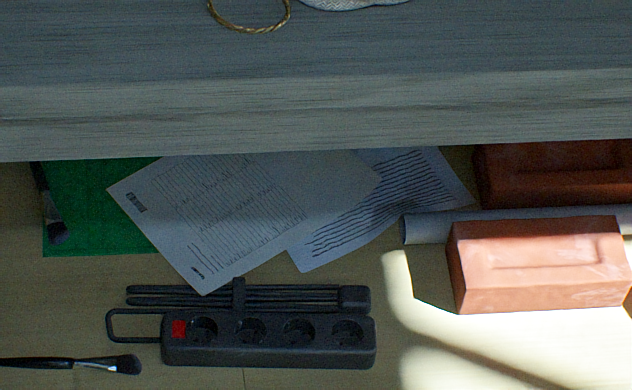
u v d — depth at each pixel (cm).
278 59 124.3
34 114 123.3
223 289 190.3
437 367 187.2
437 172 204.5
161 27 125.3
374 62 125.0
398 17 128.1
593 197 199.7
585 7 130.5
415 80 125.1
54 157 132.2
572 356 189.6
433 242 196.2
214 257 193.3
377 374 185.9
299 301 190.2
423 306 192.2
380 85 125.1
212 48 124.5
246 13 127.0
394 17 128.1
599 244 192.2
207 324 185.3
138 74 122.2
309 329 185.8
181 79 122.3
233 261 193.1
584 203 200.6
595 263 191.1
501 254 190.9
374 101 126.7
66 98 122.1
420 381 185.8
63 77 121.4
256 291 190.3
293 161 203.2
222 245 194.5
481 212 196.7
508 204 199.0
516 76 126.1
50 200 194.8
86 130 129.7
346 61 124.8
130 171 200.3
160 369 184.0
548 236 192.5
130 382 182.6
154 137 131.5
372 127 133.7
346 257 195.6
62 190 197.6
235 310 187.7
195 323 185.0
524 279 188.1
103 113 124.2
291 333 186.7
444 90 126.6
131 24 125.3
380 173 203.6
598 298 192.1
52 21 124.8
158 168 200.8
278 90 124.2
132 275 191.4
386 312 191.2
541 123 135.9
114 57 123.1
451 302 192.8
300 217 197.8
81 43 123.7
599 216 194.6
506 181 196.6
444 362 187.7
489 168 197.7
